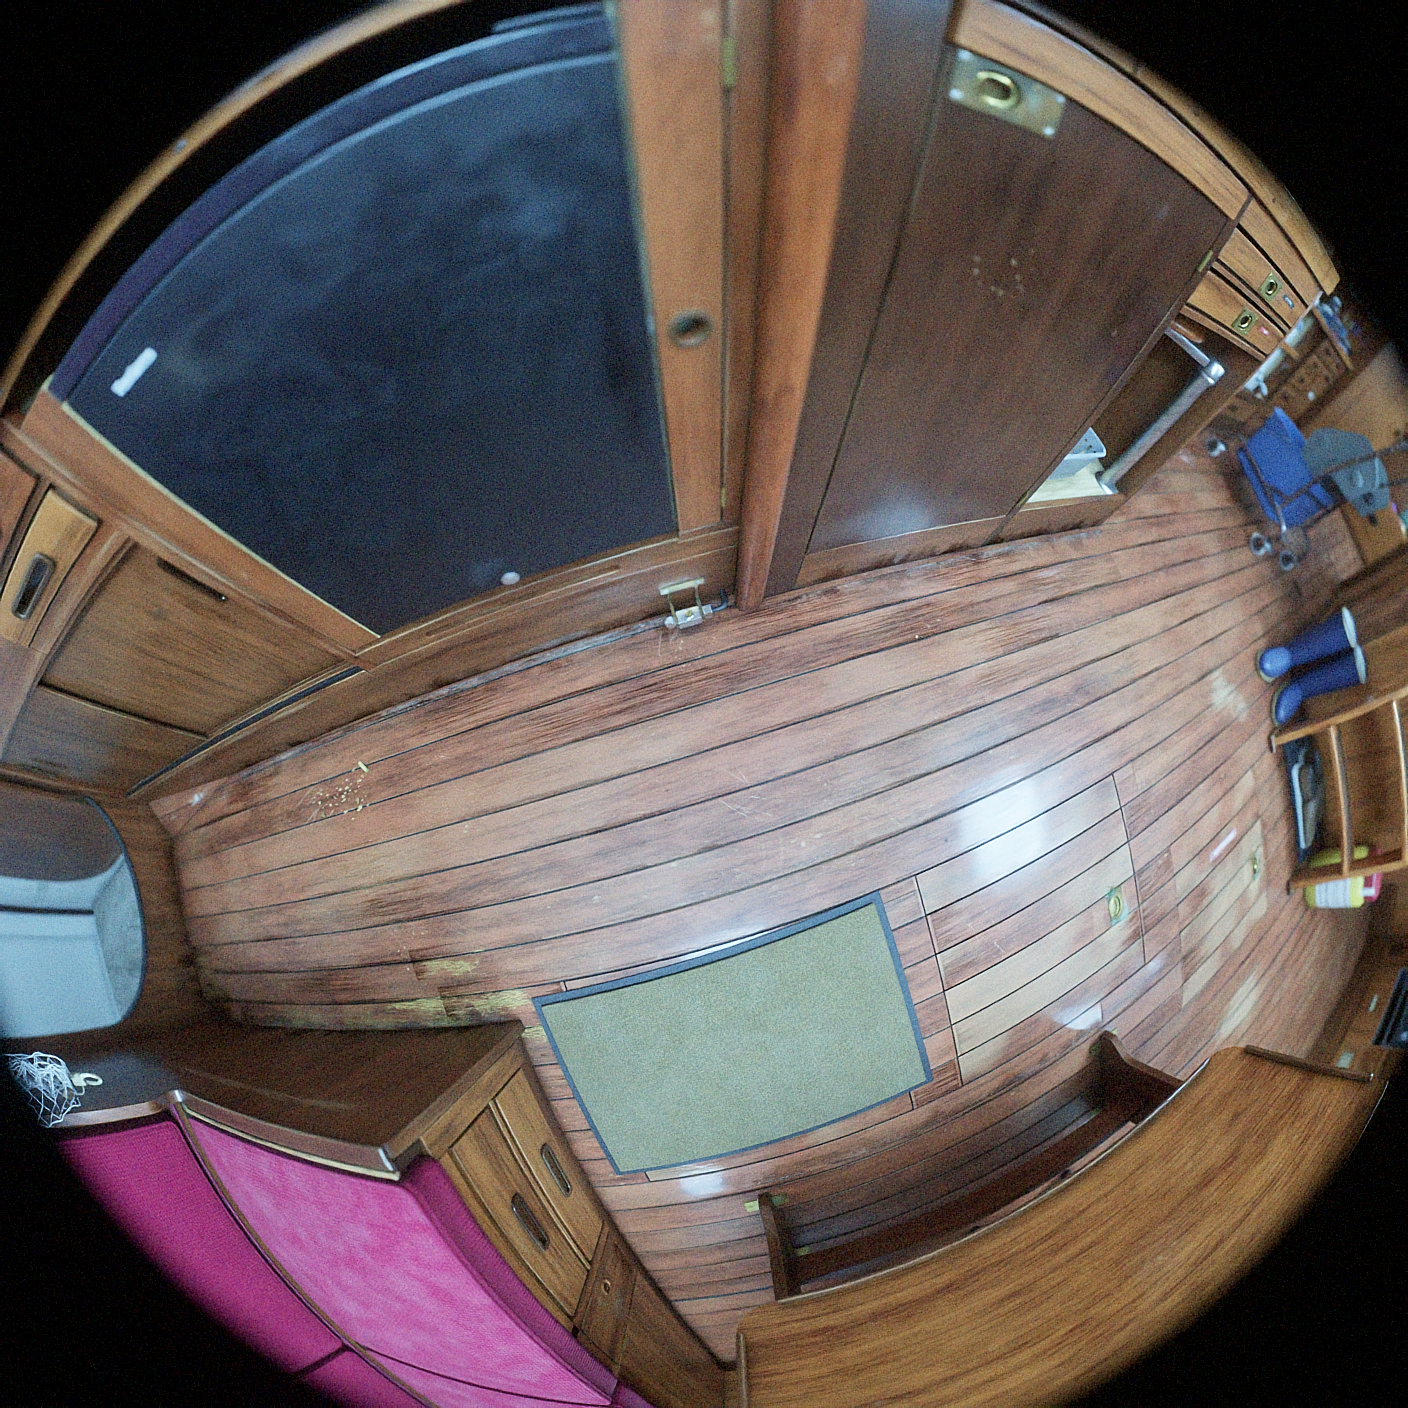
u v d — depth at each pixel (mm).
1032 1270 195
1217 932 653
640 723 795
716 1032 674
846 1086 643
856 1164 609
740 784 770
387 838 756
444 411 304
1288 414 783
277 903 723
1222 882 680
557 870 745
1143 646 811
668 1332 401
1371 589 475
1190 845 709
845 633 821
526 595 648
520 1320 209
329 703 694
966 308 293
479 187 142
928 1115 627
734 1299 512
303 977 689
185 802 741
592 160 148
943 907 719
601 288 248
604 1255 464
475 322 240
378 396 260
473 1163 378
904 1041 658
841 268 252
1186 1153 207
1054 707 786
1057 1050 637
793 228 205
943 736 780
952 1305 199
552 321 263
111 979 611
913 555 824
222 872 733
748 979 693
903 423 455
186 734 561
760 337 311
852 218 207
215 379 157
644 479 478
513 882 741
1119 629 820
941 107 101
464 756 787
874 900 722
